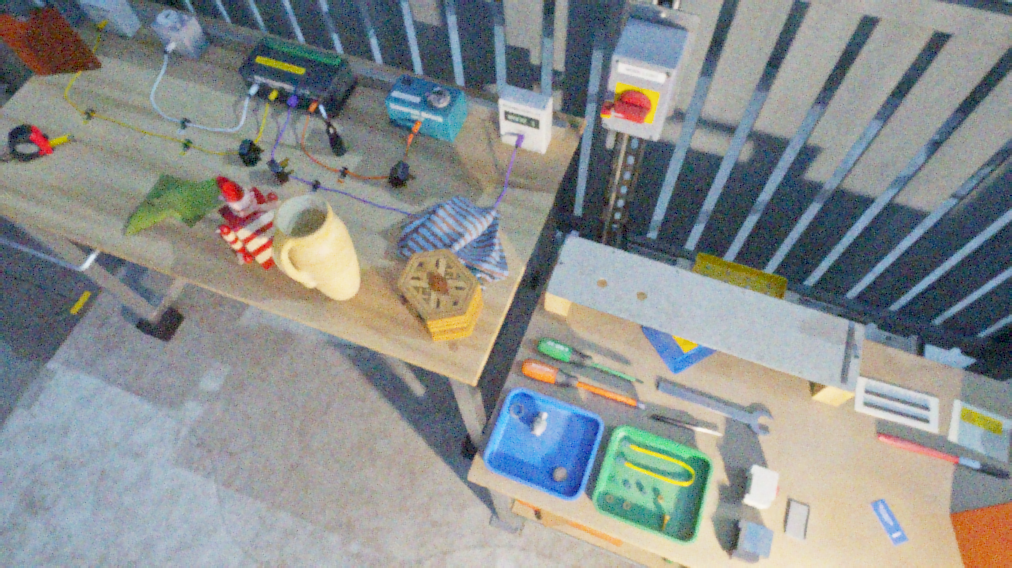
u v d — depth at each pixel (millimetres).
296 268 1011
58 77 1428
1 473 1830
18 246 1266
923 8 989
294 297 1158
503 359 1784
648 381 1109
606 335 1151
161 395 1924
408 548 1708
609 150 1466
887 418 1067
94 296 2077
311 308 1147
